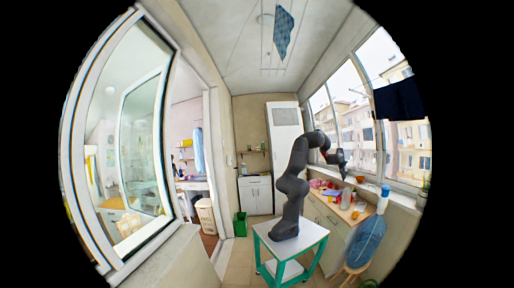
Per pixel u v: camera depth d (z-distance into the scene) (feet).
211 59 4.342
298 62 4.760
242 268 3.493
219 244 5.280
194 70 3.802
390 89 0.668
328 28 1.636
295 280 1.912
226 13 1.719
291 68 5.461
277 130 7.657
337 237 2.136
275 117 7.648
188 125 9.660
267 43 3.534
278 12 1.057
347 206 2.535
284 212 2.385
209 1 1.003
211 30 2.493
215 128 5.689
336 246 2.012
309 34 2.441
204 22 1.974
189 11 1.214
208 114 5.523
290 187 2.218
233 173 7.770
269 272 2.572
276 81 7.195
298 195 2.072
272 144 7.717
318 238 1.853
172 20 1.007
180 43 2.064
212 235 6.149
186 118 9.656
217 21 2.064
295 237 2.154
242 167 9.433
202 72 4.129
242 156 9.402
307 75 5.985
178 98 8.864
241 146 9.379
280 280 1.625
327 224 2.923
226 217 5.823
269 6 1.372
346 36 1.342
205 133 5.533
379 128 1.798
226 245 5.207
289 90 8.573
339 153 2.929
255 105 9.176
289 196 2.247
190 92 8.402
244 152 8.710
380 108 1.228
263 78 6.810
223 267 3.534
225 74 6.017
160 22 0.866
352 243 1.660
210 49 3.656
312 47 3.254
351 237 1.668
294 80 6.882
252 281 2.673
